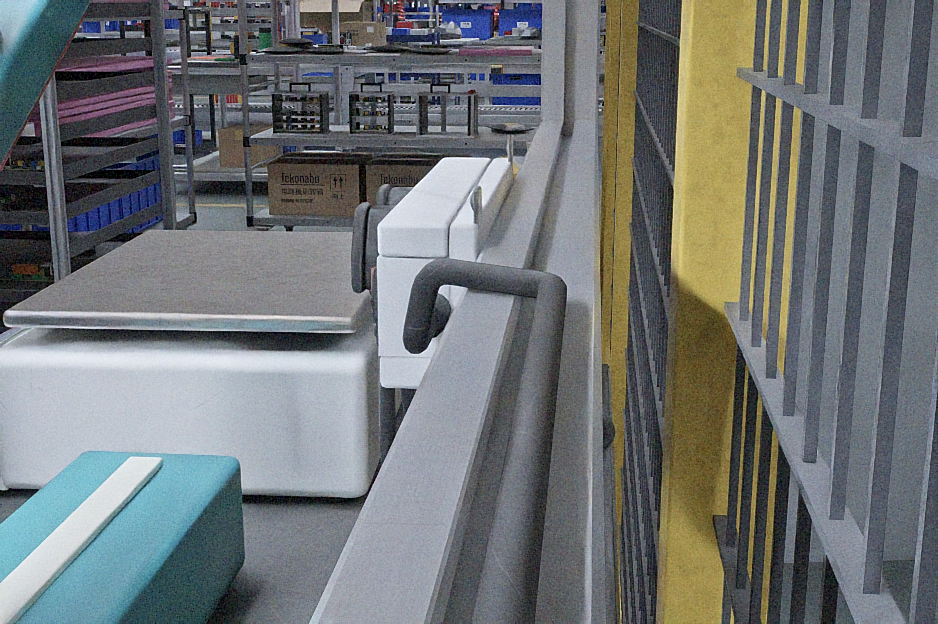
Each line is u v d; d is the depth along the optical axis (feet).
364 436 2.178
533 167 2.001
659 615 1.958
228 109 30.573
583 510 0.649
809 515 1.148
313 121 17.260
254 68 22.256
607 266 10.683
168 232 2.918
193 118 25.918
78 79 11.539
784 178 1.332
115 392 2.179
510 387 0.972
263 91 28.338
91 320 2.166
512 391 0.962
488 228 1.450
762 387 1.356
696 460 1.810
